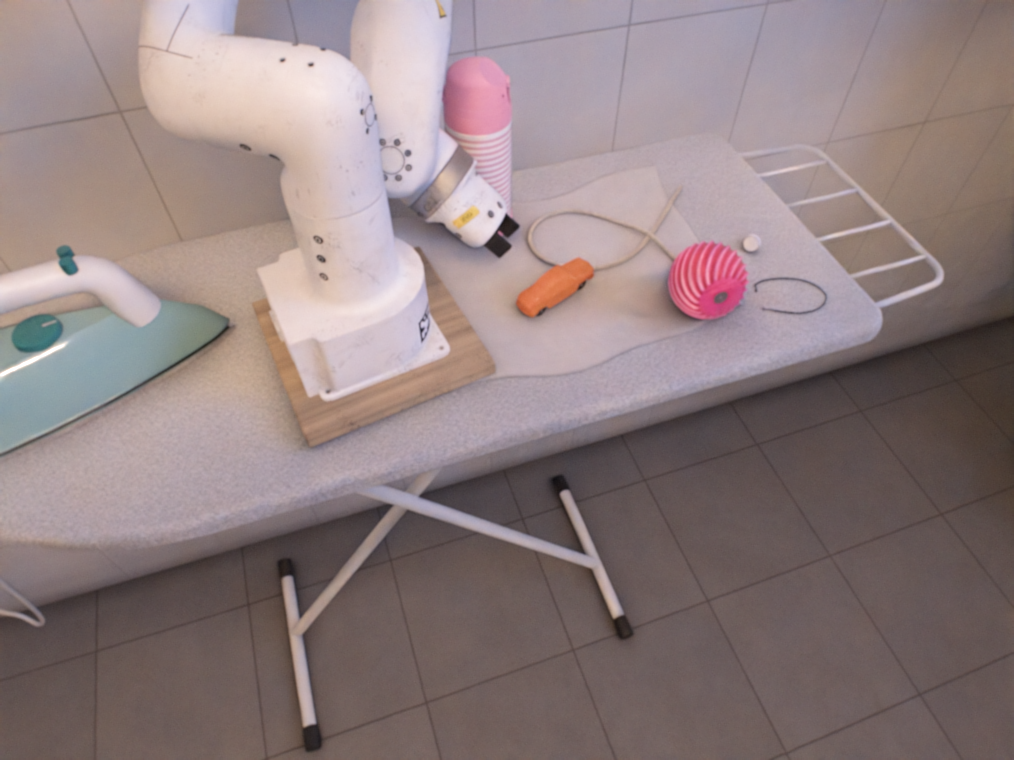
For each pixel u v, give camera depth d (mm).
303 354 589
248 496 590
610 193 845
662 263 769
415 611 1407
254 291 741
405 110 564
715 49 924
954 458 1633
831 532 1516
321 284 584
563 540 1504
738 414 1711
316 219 523
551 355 686
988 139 1270
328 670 1335
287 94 453
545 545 1272
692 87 959
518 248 783
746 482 1593
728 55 938
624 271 761
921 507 1554
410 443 623
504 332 705
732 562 1473
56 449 618
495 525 1148
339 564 1468
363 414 621
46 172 755
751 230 805
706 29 895
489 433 631
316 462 611
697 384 676
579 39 848
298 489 596
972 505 1557
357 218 530
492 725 1276
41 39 657
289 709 1291
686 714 1288
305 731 1244
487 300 733
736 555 1483
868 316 722
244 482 598
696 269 664
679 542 1501
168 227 856
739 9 888
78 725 1269
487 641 1371
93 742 1252
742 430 1681
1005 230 1546
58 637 1368
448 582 1445
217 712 1286
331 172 488
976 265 1626
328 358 593
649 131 994
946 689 1313
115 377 631
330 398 628
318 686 1317
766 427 1687
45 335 592
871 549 1491
